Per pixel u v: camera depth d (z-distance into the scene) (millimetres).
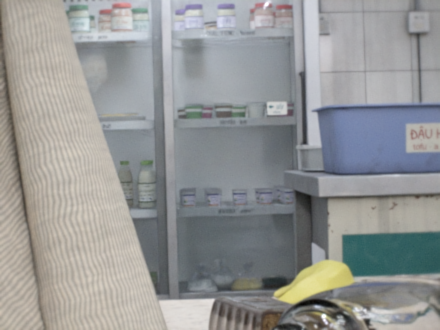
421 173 2159
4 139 421
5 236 412
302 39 4058
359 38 4739
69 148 416
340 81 4741
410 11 4743
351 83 4742
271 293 4072
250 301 664
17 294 411
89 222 414
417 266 2143
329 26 4699
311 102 4024
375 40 4741
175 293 4031
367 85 4744
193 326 736
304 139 3988
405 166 2179
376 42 4741
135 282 423
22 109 416
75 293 409
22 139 417
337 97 4742
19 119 417
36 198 414
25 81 416
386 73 4745
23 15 421
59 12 434
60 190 412
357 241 2139
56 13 432
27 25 420
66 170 414
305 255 2768
